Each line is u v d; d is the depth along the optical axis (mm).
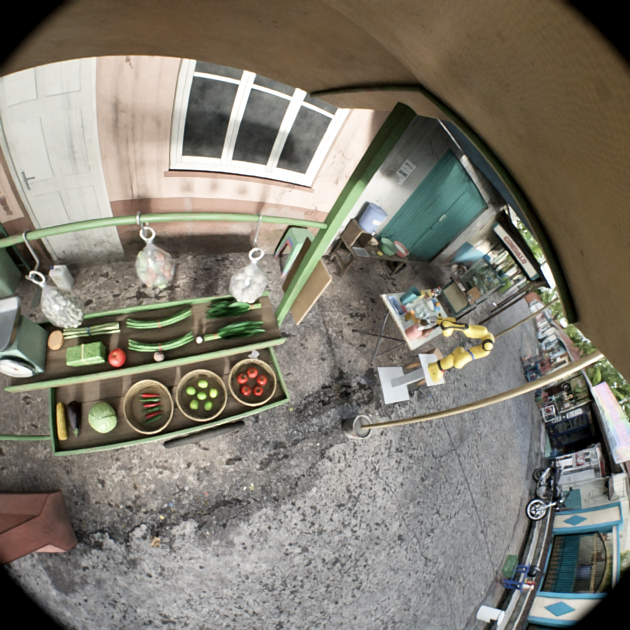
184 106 791
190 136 1015
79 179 724
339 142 1476
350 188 421
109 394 647
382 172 1945
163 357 579
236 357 1082
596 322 80
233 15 101
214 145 1171
